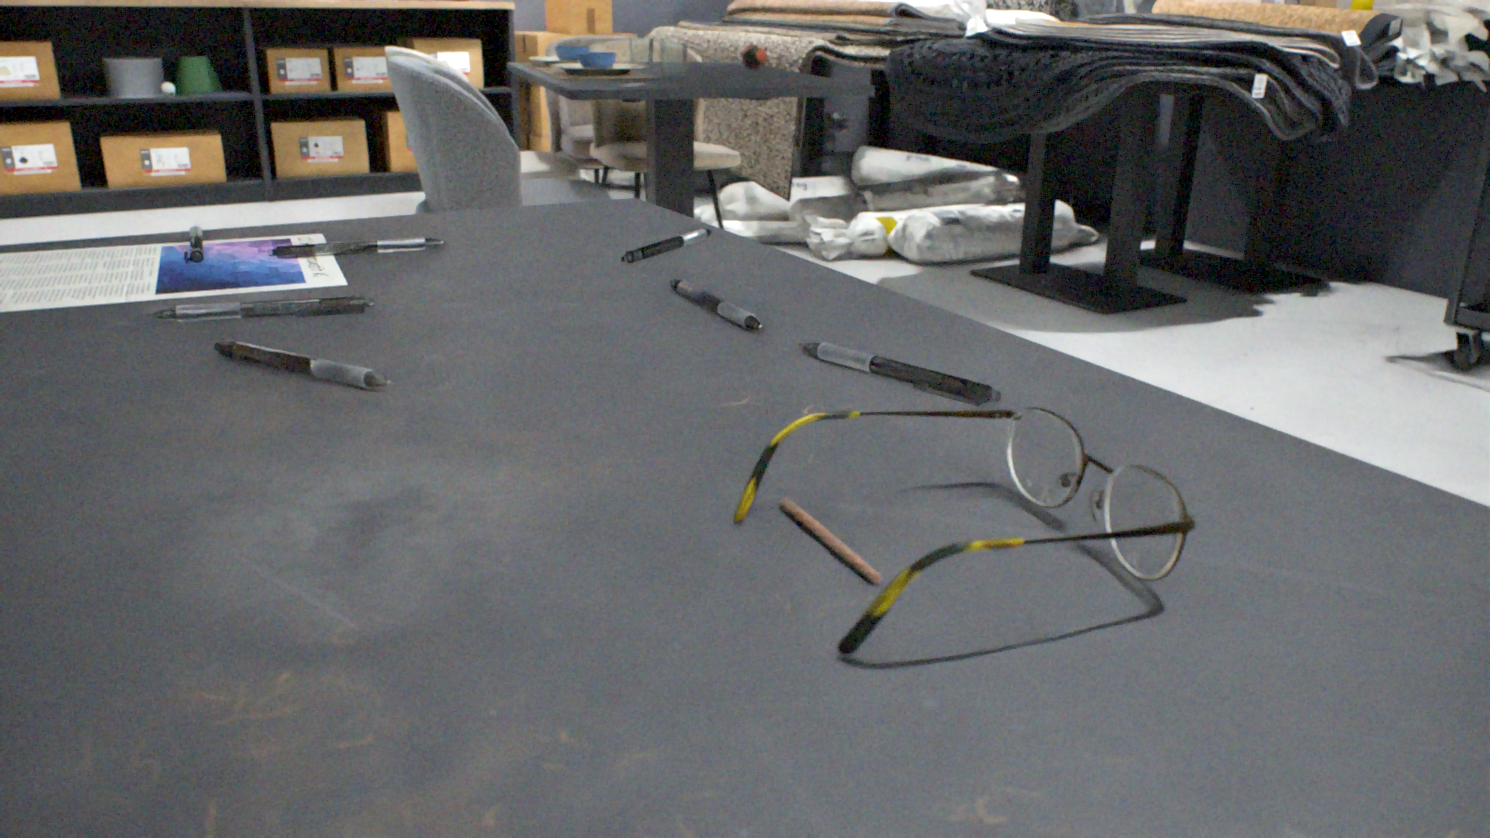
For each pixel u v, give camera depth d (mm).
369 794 320
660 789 324
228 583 432
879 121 6141
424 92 2789
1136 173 3822
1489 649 400
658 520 489
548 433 584
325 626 404
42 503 497
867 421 607
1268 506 511
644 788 324
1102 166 5383
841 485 527
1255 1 4115
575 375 673
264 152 5564
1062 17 4969
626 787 324
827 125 6601
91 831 304
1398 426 2853
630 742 344
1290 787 328
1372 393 3093
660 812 314
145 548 459
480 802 317
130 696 363
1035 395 650
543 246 1015
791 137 4837
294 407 616
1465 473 2572
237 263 936
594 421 601
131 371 670
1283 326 3722
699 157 3902
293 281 880
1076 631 407
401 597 424
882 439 582
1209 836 308
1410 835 310
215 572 440
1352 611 423
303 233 1056
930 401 638
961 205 5030
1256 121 4643
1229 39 3357
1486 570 455
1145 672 383
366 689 368
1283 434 596
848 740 346
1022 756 340
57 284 862
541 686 371
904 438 584
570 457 554
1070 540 391
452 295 847
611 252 995
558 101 4505
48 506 494
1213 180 4864
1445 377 3234
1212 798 323
